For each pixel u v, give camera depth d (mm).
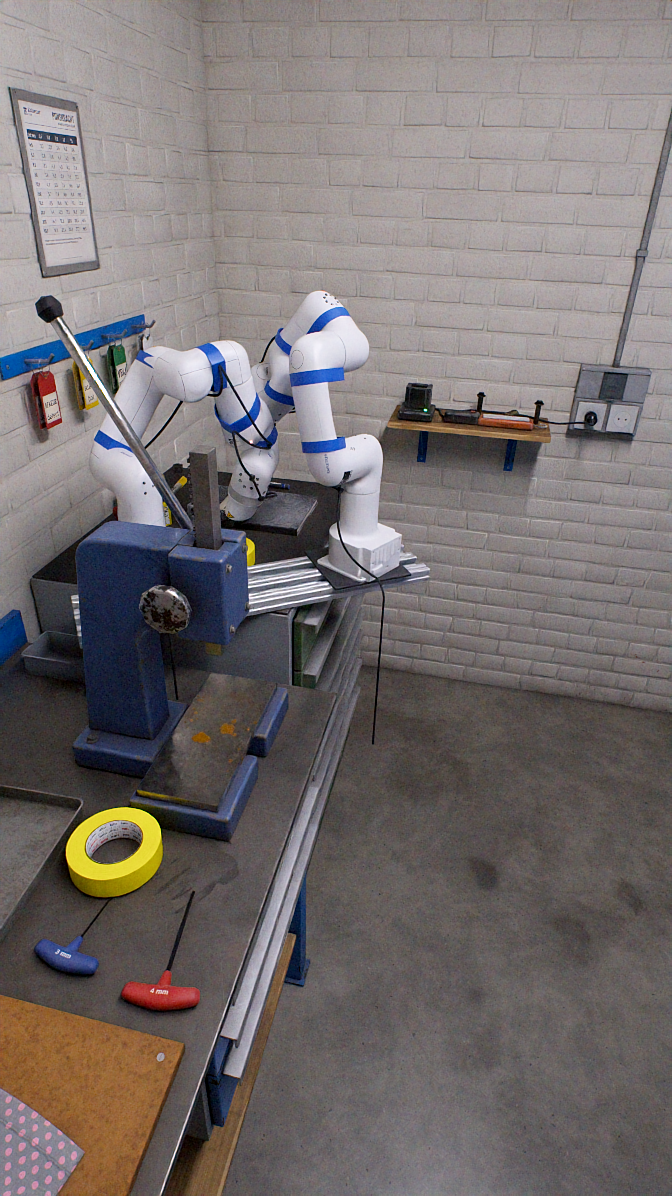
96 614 1009
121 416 957
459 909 1896
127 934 882
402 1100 1490
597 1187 1369
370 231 2052
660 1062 1573
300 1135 1429
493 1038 1607
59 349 1445
